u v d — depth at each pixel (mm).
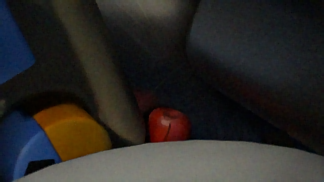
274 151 64
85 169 62
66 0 251
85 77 273
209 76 312
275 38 275
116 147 304
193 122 366
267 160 61
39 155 244
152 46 320
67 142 251
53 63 260
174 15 323
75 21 258
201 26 313
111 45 285
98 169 61
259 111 286
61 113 249
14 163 241
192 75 350
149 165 59
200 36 312
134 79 321
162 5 314
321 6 262
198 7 322
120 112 296
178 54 336
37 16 246
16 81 253
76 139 253
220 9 306
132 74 318
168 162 60
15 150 242
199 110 366
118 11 296
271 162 60
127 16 301
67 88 268
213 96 370
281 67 268
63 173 63
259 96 279
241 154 62
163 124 321
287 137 96
